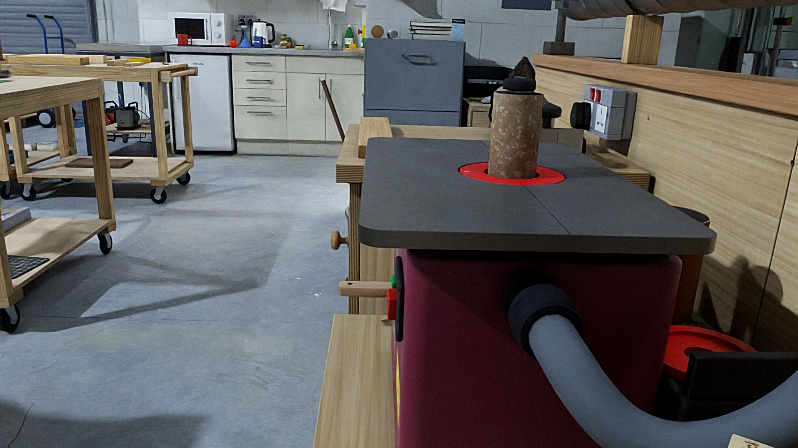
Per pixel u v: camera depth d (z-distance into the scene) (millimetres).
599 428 373
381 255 1012
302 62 5065
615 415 370
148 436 1610
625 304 510
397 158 694
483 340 516
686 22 1305
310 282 2655
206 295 2486
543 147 800
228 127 5186
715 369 503
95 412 1701
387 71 2820
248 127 5215
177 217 3500
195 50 4973
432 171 633
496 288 502
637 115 1046
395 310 551
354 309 1042
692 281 633
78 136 5971
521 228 452
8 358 1956
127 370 1919
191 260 2857
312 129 5235
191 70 3953
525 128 604
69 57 3473
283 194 4075
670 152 925
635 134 1053
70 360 1962
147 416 1694
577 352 392
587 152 1127
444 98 2864
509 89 606
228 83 5080
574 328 416
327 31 5527
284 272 2755
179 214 3558
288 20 5489
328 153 5367
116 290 2501
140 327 2199
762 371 505
